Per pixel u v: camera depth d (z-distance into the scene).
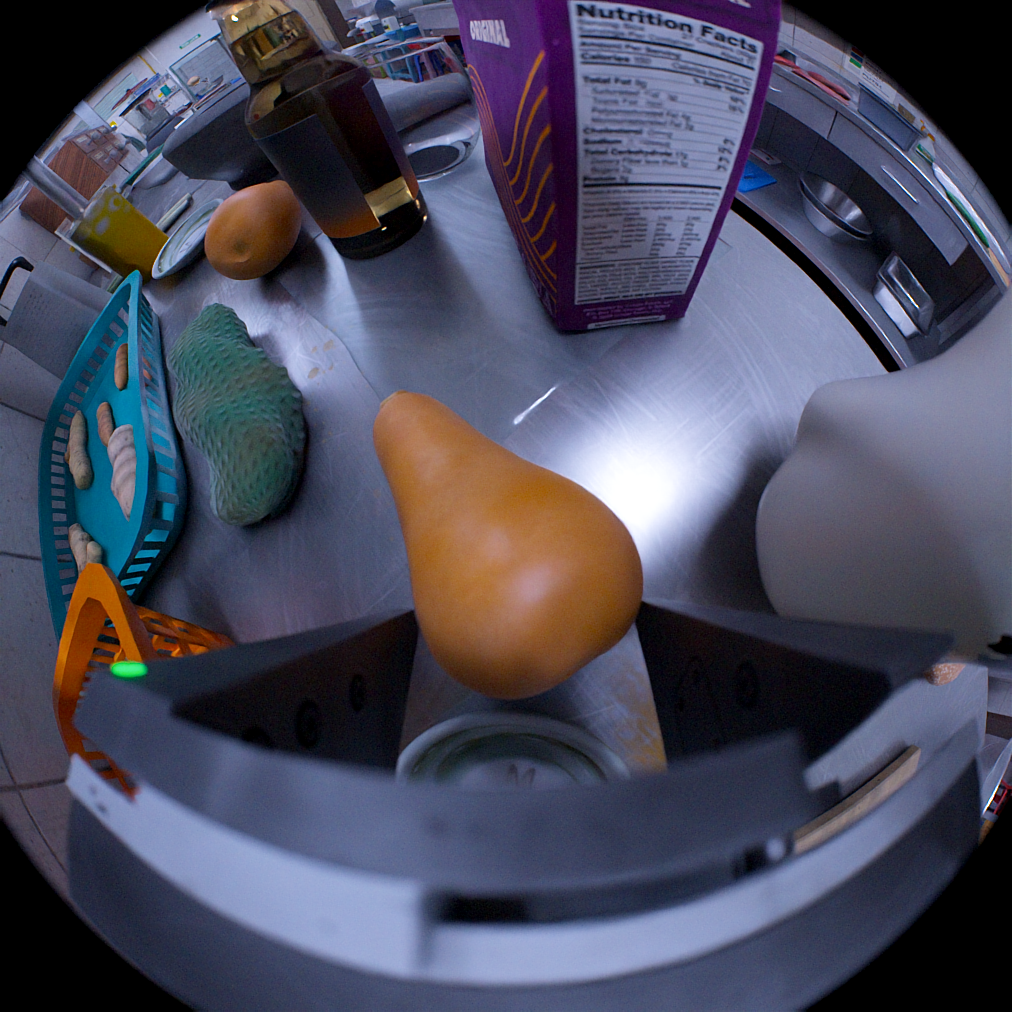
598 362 0.163
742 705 0.051
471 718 0.127
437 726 0.129
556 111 0.056
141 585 0.177
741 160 0.065
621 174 0.078
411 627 0.116
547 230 0.110
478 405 0.168
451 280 0.180
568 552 0.091
